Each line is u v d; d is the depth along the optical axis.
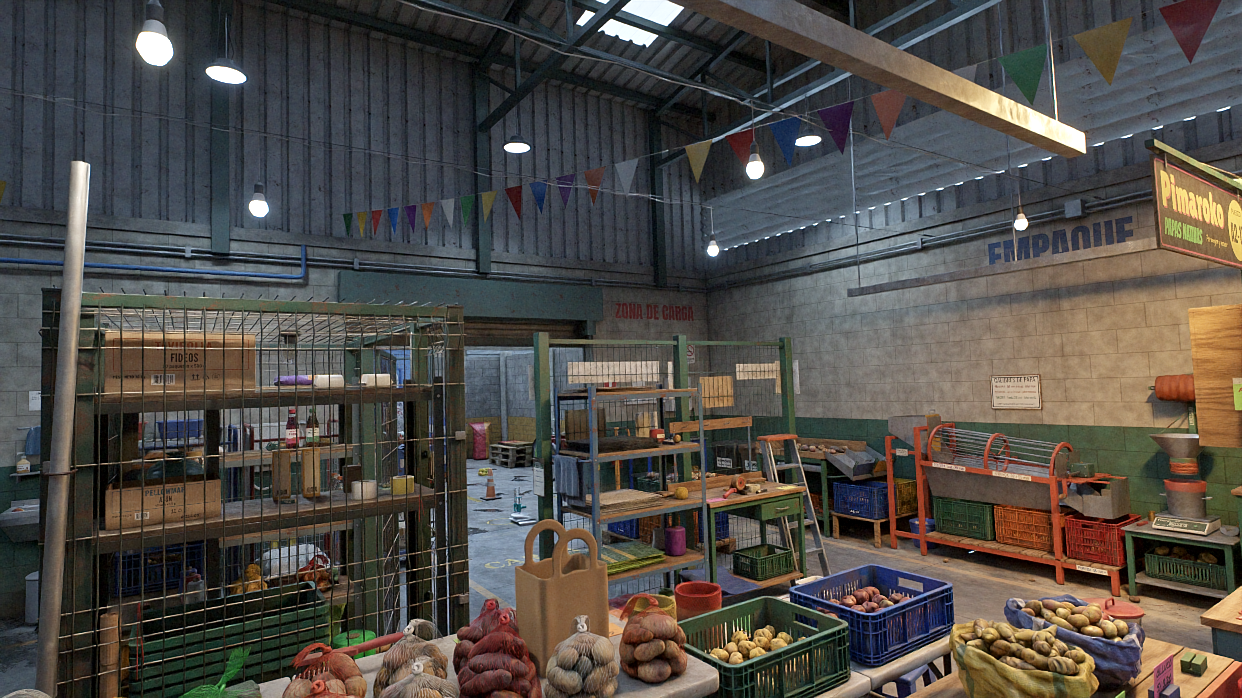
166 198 5.917
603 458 3.944
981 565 5.551
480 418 15.749
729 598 4.932
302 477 2.407
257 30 6.405
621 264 8.578
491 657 1.388
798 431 7.999
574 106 8.470
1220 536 4.370
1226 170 4.690
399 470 9.336
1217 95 4.786
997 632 1.788
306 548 3.979
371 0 6.524
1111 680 1.831
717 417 9.234
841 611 2.154
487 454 15.272
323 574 3.592
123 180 5.720
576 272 8.198
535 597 1.653
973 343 6.208
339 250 6.609
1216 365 3.281
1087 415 5.416
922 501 5.939
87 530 1.775
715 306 9.272
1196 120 4.907
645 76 8.370
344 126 6.834
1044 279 5.691
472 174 7.629
